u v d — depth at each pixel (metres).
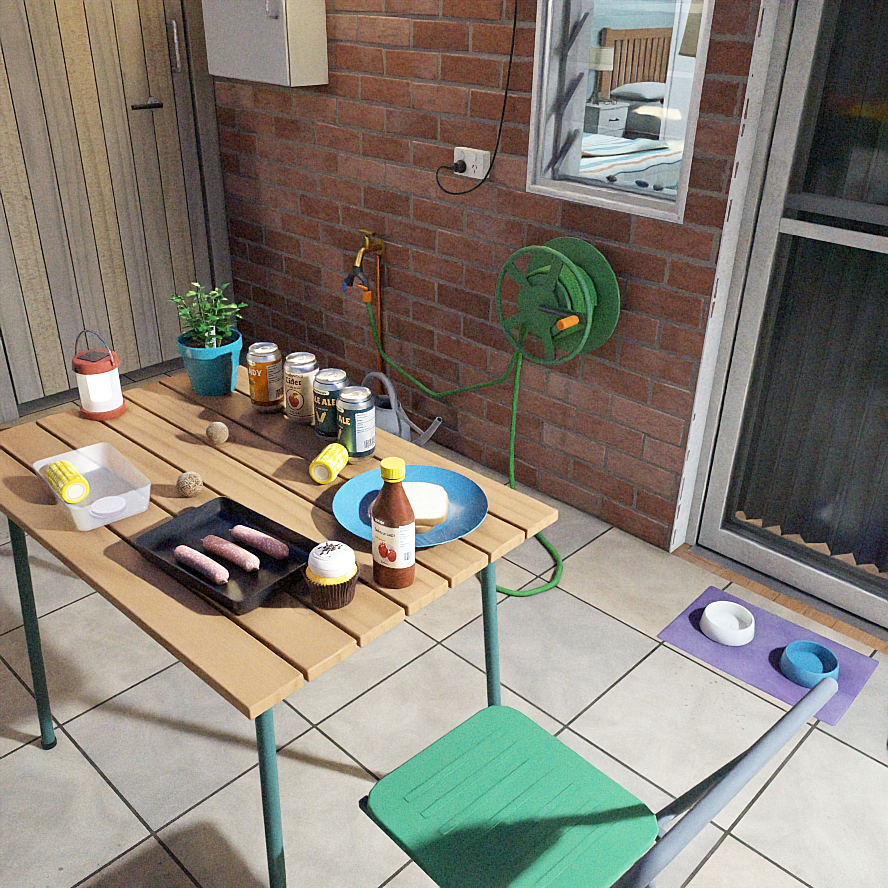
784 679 2.148
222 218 3.644
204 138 3.465
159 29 3.208
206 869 1.668
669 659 2.207
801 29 1.976
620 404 2.564
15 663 2.152
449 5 2.516
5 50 2.873
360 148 2.972
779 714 2.048
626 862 1.172
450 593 2.426
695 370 2.356
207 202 3.571
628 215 2.340
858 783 1.876
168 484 1.503
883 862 1.709
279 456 1.597
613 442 2.629
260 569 1.289
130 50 3.159
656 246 2.311
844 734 1.997
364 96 2.873
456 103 2.617
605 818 1.232
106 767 1.877
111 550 1.330
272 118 3.242
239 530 1.337
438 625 2.305
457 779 1.287
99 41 3.073
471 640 2.256
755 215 2.192
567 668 2.171
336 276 3.288
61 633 2.252
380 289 3.121
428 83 2.671
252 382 1.717
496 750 1.336
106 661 2.164
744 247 2.227
